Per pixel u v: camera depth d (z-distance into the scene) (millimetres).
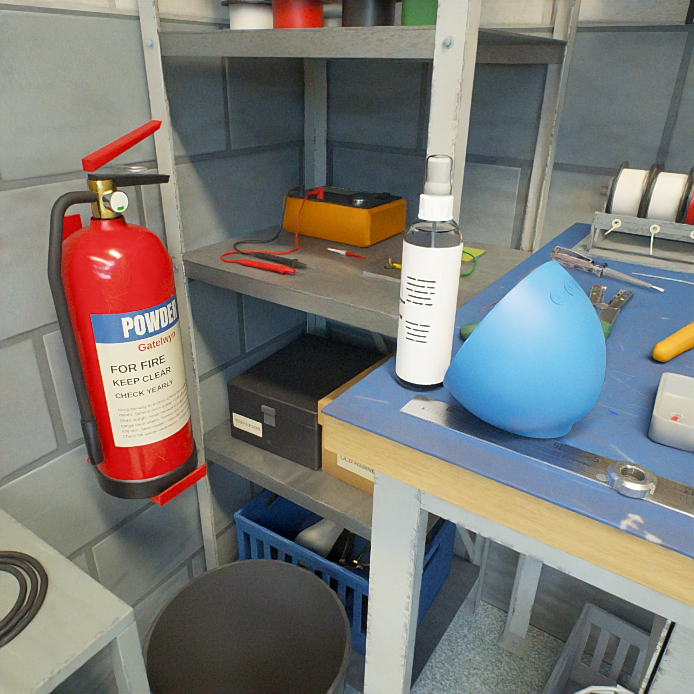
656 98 827
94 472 947
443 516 428
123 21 789
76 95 761
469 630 1300
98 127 798
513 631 1290
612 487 338
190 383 1024
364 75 1066
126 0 785
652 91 826
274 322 1242
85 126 782
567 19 838
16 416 808
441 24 565
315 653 962
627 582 360
